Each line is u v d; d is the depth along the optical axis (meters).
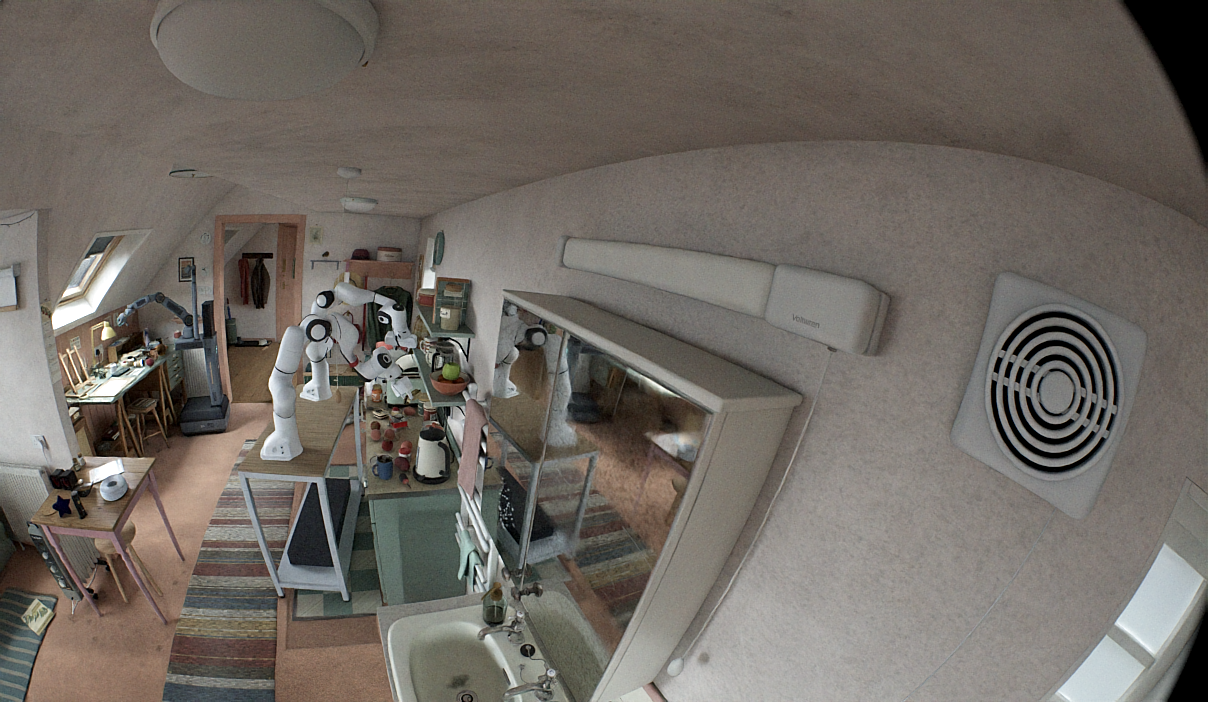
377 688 1.383
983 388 0.197
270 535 2.077
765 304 0.381
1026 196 0.148
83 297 1.618
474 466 1.304
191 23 0.110
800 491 0.405
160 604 1.216
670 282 0.506
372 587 1.979
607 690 0.531
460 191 1.494
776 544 0.428
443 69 0.359
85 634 0.717
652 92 0.365
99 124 0.236
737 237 0.484
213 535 1.862
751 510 0.465
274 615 1.547
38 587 0.645
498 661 0.987
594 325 0.576
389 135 0.662
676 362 0.435
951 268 0.238
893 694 0.239
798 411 0.413
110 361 2.064
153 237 2.008
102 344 1.974
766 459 0.429
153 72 0.189
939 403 0.259
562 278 0.947
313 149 0.748
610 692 0.543
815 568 0.373
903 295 0.289
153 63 0.172
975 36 0.074
